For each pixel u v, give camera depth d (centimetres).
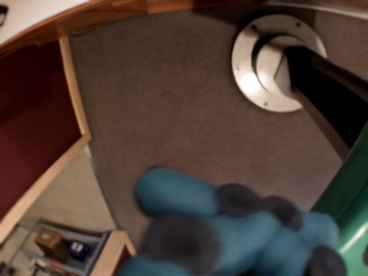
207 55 105.3
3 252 193.0
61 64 110.0
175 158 135.6
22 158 83.7
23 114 84.8
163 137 130.4
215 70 108.0
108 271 141.8
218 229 5.1
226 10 93.1
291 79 88.0
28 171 86.9
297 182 128.9
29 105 88.5
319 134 112.2
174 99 118.8
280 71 87.5
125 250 175.7
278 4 78.2
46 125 100.8
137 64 113.1
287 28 87.2
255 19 89.9
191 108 119.5
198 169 136.4
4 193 70.8
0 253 190.3
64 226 200.3
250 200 6.2
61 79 111.2
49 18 30.2
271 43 84.2
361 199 13.3
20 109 82.8
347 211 14.6
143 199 6.1
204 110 118.8
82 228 193.1
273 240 5.2
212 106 117.0
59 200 179.9
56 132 108.5
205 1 84.5
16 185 78.5
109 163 146.8
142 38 106.2
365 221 12.5
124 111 127.1
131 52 110.5
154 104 122.0
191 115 121.3
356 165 15.3
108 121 132.0
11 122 77.5
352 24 79.6
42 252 203.7
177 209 5.9
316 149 116.6
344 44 86.4
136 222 170.6
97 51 112.8
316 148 116.3
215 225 5.2
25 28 31.5
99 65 116.5
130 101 123.6
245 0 81.1
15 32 32.0
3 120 72.8
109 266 146.0
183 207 5.9
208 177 137.9
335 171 120.4
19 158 81.9
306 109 71.2
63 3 28.7
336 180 17.9
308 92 71.4
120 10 65.6
